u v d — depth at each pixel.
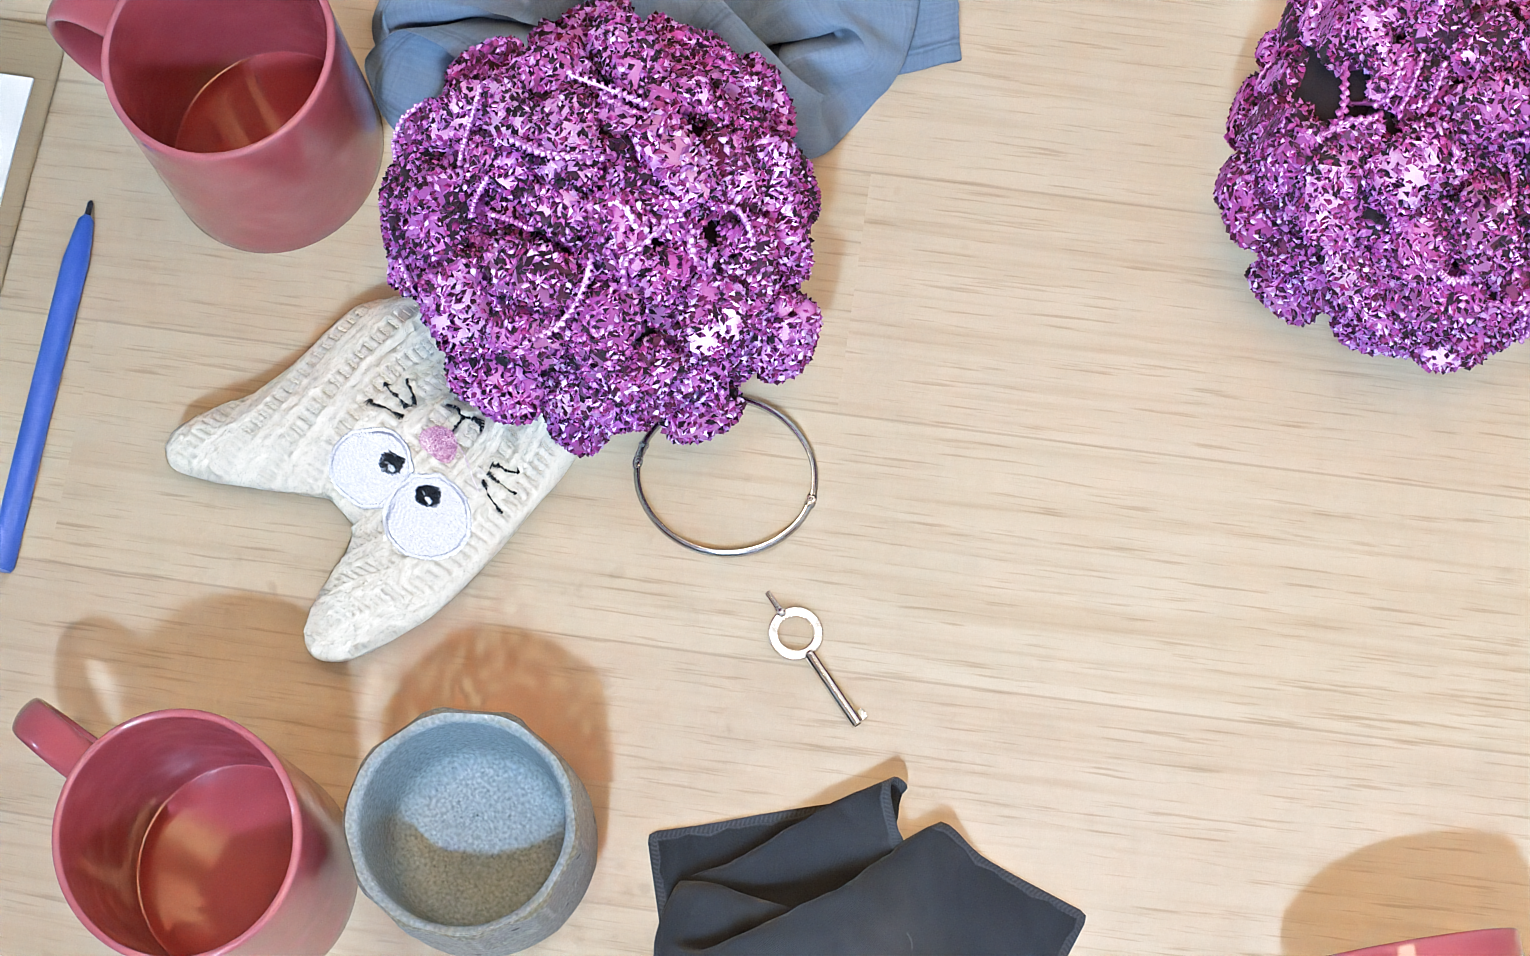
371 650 1.000
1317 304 0.977
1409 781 0.996
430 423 1.009
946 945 0.978
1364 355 1.039
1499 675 1.006
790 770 1.004
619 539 1.028
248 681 1.017
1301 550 1.020
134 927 0.966
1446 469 1.027
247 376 1.049
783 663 1.014
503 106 0.927
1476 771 0.996
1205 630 1.013
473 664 1.016
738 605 1.020
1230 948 0.982
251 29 1.060
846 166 1.065
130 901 0.981
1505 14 0.927
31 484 1.033
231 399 1.047
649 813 1.001
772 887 0.985
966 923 0.983
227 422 1.012
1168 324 1.045
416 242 0.931
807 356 0.981
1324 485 1.026
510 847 0.984
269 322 1.054
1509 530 1.020
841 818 0.978
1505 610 1.012
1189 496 1.027
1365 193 0.930
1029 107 1.069
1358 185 0.928
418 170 0.935
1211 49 1.074
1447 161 0.910
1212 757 1.001
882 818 0.977
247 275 1.060
